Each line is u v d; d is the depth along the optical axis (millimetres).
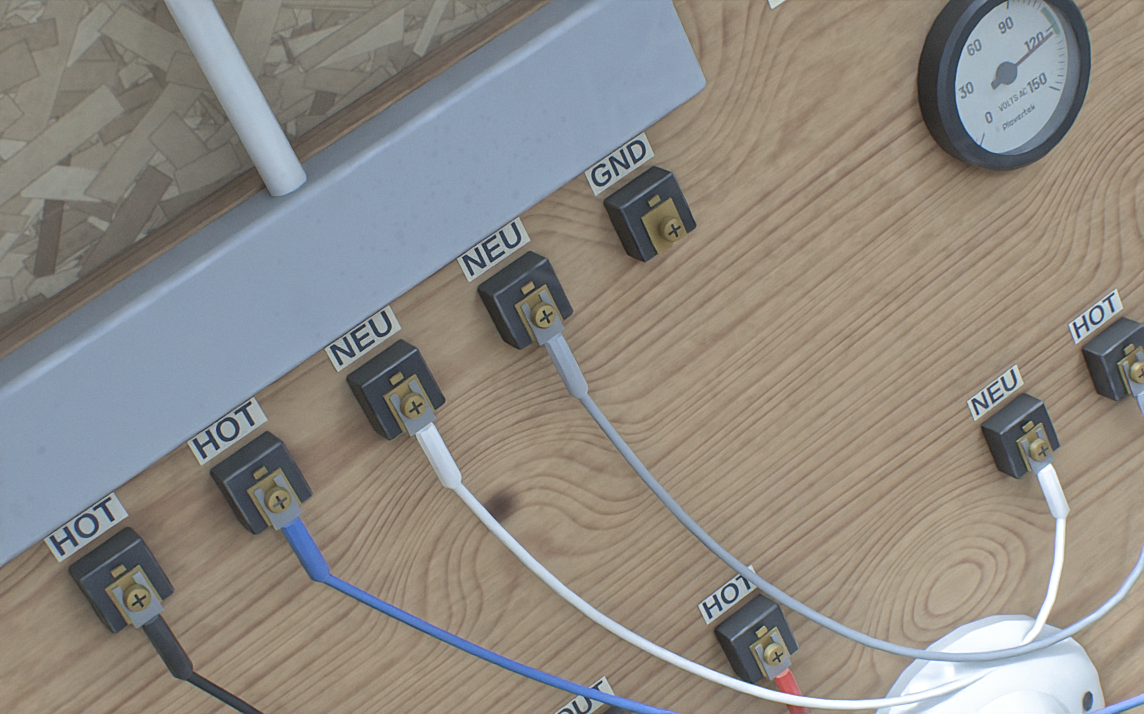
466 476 727
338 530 710
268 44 677
